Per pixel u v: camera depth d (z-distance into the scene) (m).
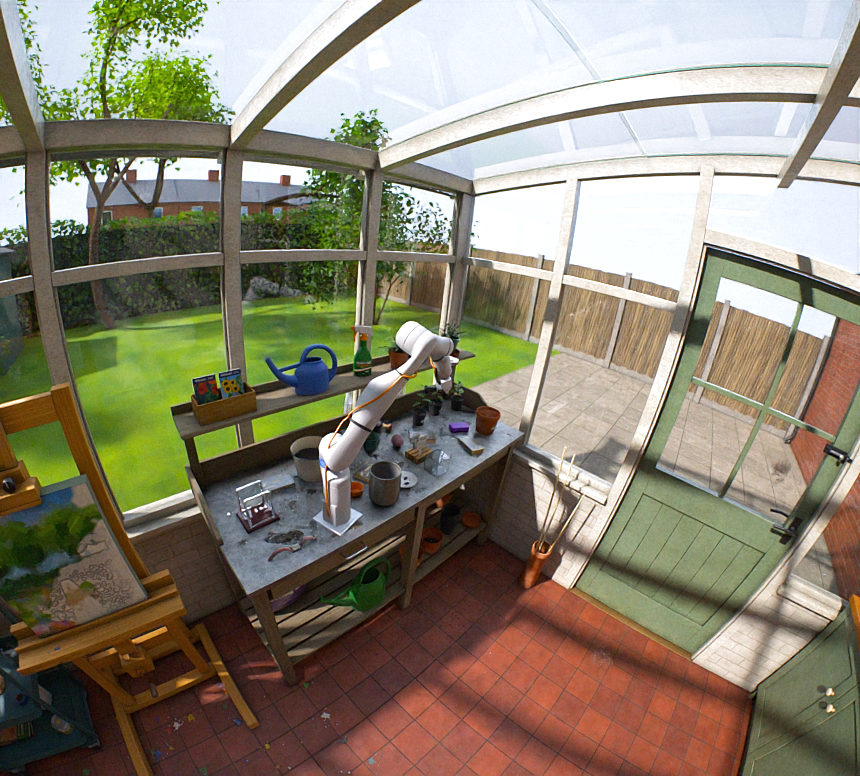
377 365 1.690
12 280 0.613
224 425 1.079
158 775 0.698
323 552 1.043
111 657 0.805
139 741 0.788
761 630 1.012
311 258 1.338
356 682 1.318
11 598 0.485
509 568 2.044
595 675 1.336
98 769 0.604
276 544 1.043
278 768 0.883
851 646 0.518
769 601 0.996
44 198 0.603
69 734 0.609
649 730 1.001
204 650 1.309
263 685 1.223
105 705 0.874
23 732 0.491
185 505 1.283
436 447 1.681
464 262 1.973
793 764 0.394
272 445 1.419
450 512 2.054
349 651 1.467
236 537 1.038
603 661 1.406
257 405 1.213
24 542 0.514
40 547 0.548
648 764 0.845
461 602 1.800
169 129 0.774
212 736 0.937
